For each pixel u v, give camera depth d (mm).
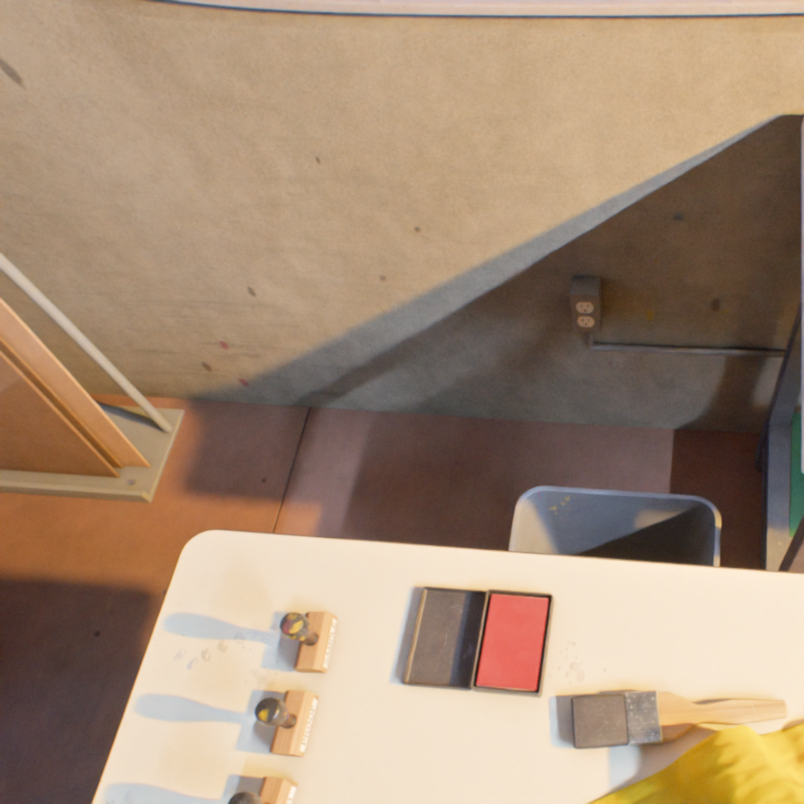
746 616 786
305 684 789
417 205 1377
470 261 1485
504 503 1868
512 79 1143
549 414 1925
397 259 1503
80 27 1174
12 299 1760
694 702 754
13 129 1350
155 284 1652
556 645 787
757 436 1896
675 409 1847
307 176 1347
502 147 1250
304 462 1954
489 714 763
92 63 1216
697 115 1162
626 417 1899
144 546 1885
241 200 1413
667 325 1584
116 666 1762
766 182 1254
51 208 1493
